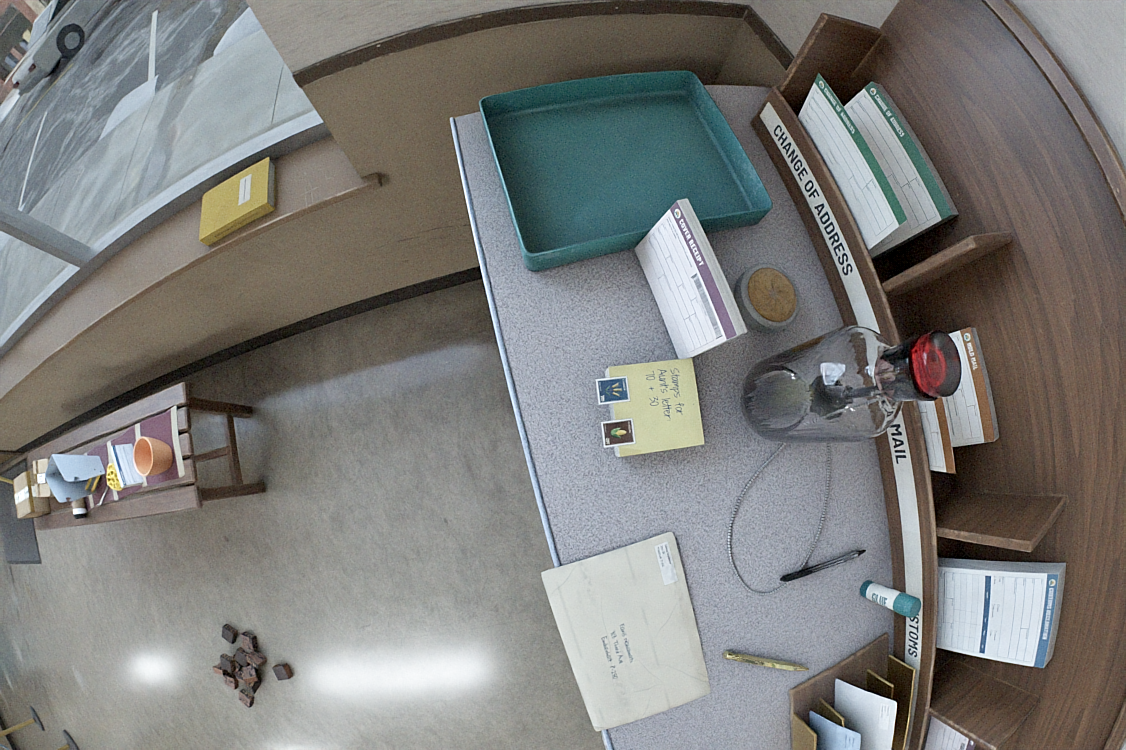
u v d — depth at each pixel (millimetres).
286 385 1384
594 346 427
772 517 397
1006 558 260
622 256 444
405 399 1379
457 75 567
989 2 108
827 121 339
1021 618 199
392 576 1276
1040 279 201
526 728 1176
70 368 856
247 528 1290
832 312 436
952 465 282
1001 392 279
